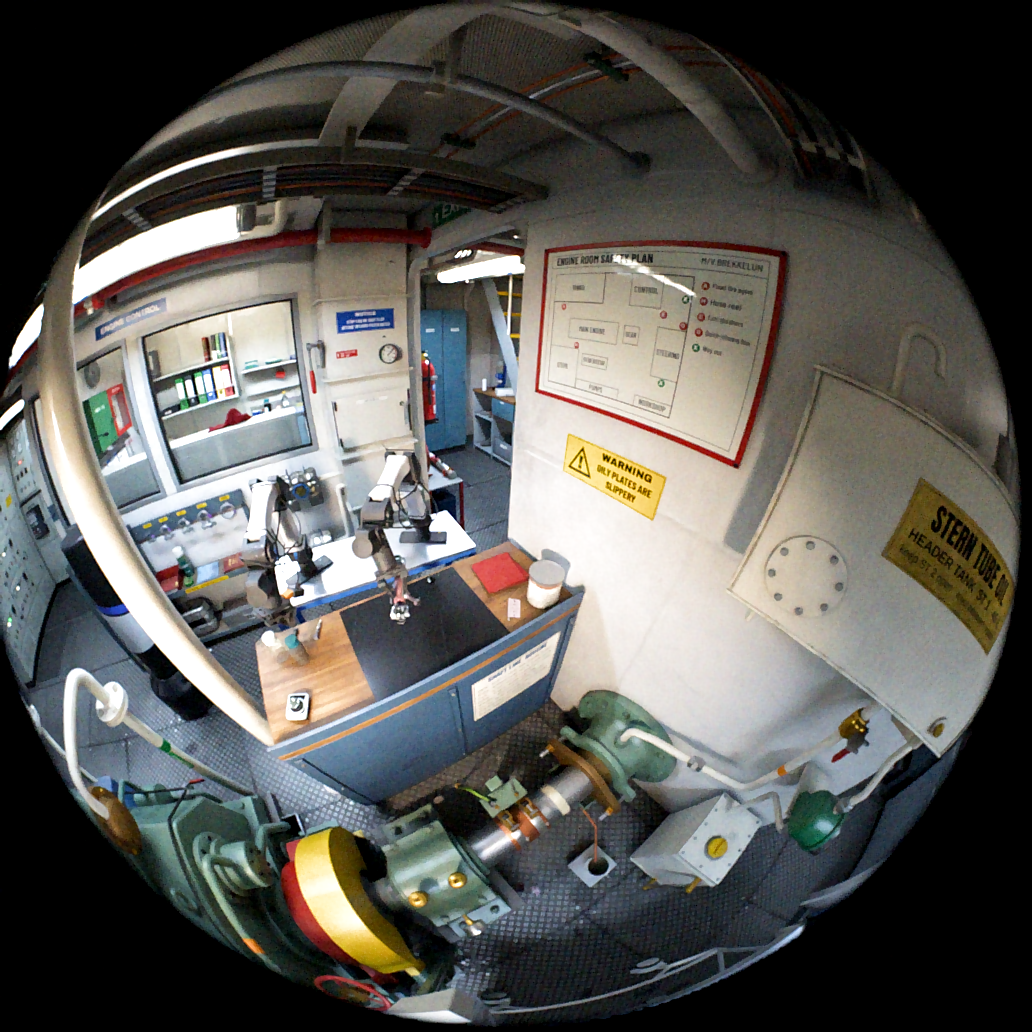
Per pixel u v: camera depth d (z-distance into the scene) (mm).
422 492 2252
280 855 627
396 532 1347
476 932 408
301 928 267
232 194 355
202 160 224
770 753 588
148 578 386
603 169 510
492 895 576
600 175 525
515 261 1700
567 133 495
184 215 321
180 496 1281
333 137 350
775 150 207
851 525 263
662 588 824
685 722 848
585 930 560
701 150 323
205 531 1452
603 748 962
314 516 1886
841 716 416
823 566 299
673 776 936
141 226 228
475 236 976
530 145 582
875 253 184
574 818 1028
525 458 1155
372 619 947
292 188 452
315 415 1616
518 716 1330
